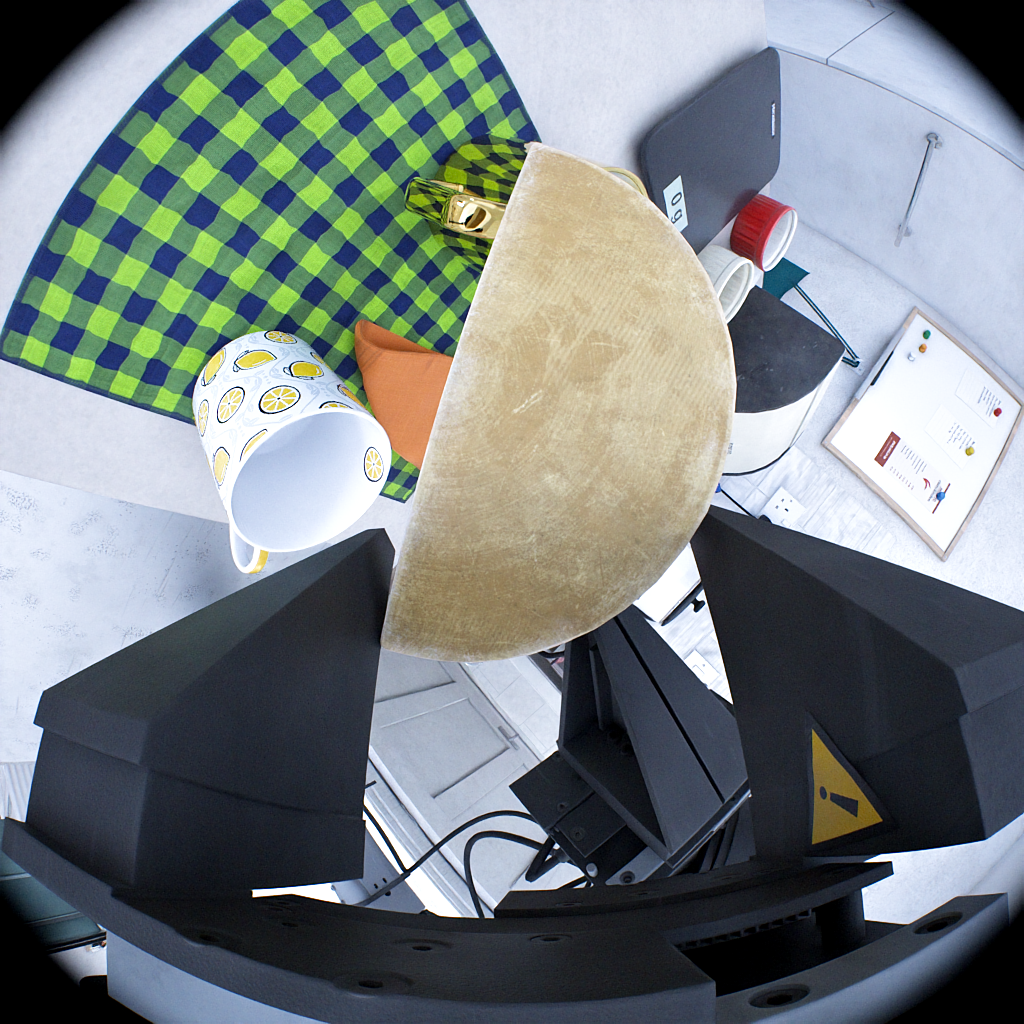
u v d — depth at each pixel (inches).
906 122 19.15
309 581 3.16
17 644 8.59
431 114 6.65
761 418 22.51
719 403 3.88
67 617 9.92
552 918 2.09
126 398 6.57
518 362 3.87
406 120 6.48
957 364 31.98
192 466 8.75
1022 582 26.49
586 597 4.13
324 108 5.40
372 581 4.32
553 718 132.20
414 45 5.26
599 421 3.91
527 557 4.09
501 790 67.85
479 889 46.16
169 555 12.04
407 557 4.13
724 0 6.85
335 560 3.67
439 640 4.23
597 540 4.06
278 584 3.12
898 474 33.91
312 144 5.80
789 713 2.62
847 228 36.05
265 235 6.56
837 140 27.04
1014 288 21.76
